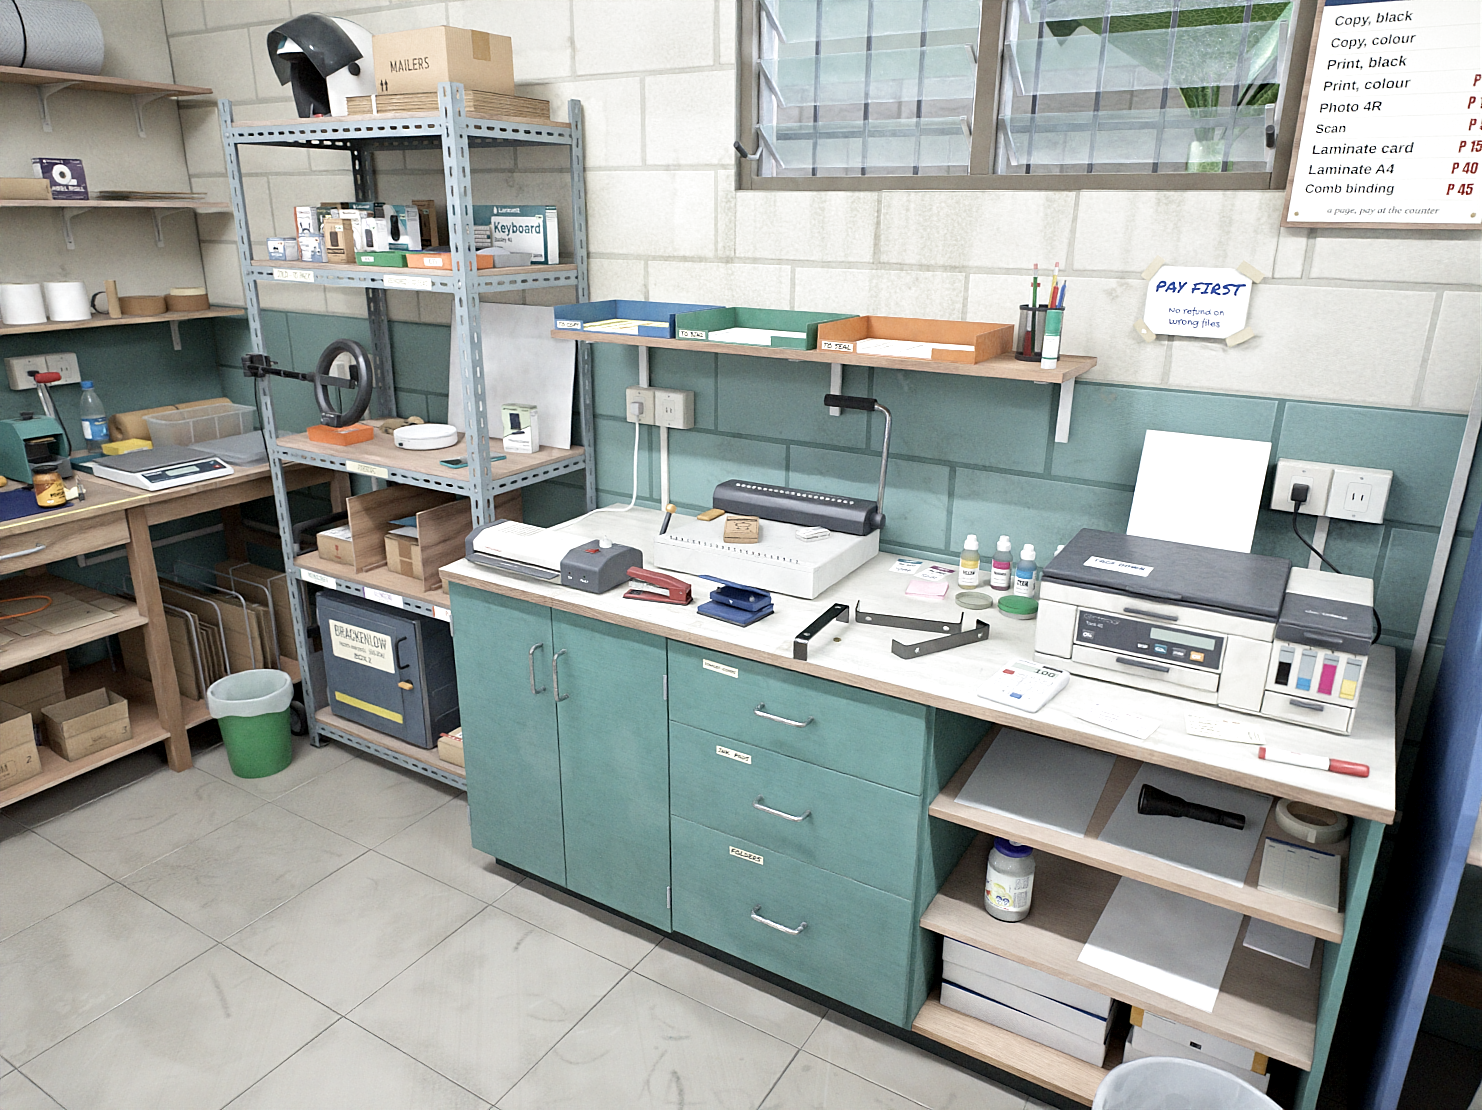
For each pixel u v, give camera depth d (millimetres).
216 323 3397
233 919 2283
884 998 1883
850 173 3825
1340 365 1762
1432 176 1607
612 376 2592
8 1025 1983
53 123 2911
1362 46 1608
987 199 1992
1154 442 1901
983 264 2030
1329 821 1700
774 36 2243
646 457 2607
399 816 2675
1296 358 1793
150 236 3192
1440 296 1663
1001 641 1835
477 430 2306
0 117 2799
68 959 2157
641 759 2043
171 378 3327
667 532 2205
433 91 2197
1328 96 1648
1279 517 1876
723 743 1918
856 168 3808
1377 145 1632
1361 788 1374
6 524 2389
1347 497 1769
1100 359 1965
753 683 1841
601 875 2204
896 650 1770
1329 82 1642
